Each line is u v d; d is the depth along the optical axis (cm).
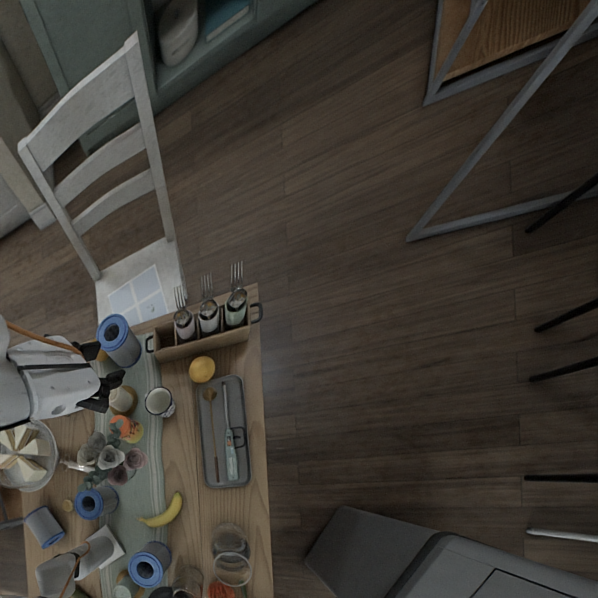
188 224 143.6
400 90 105.4
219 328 71.3
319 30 115.6
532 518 95.2
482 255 97.7
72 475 96.3
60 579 60.3
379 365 111.7
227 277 136.1
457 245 100.4
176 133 144.3
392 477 111.4
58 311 184.8
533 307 93.1
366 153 110.6
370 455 114.2
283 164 123.5
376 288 111.0
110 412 88.1
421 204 104.1
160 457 80.9
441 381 103.8
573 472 90.8
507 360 96.2
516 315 94.8
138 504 85.0
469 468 101.5
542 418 93.2
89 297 173.2
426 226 103.8
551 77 89.3
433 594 60.6
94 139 154.2
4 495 181.5
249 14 117.9
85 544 78.5
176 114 143.9
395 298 108.6
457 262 100.6
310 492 124.4
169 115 145.5
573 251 88.8
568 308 89.8
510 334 95.6
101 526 91.5
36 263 191.7
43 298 190.2
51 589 59.5
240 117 130.4
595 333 87.6
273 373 128.9
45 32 116.6
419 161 103.9
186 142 142.2
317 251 119.3
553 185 90.1
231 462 69.6
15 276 201.3
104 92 66.9
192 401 76.1
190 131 141.1
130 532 86.7
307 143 119.2
